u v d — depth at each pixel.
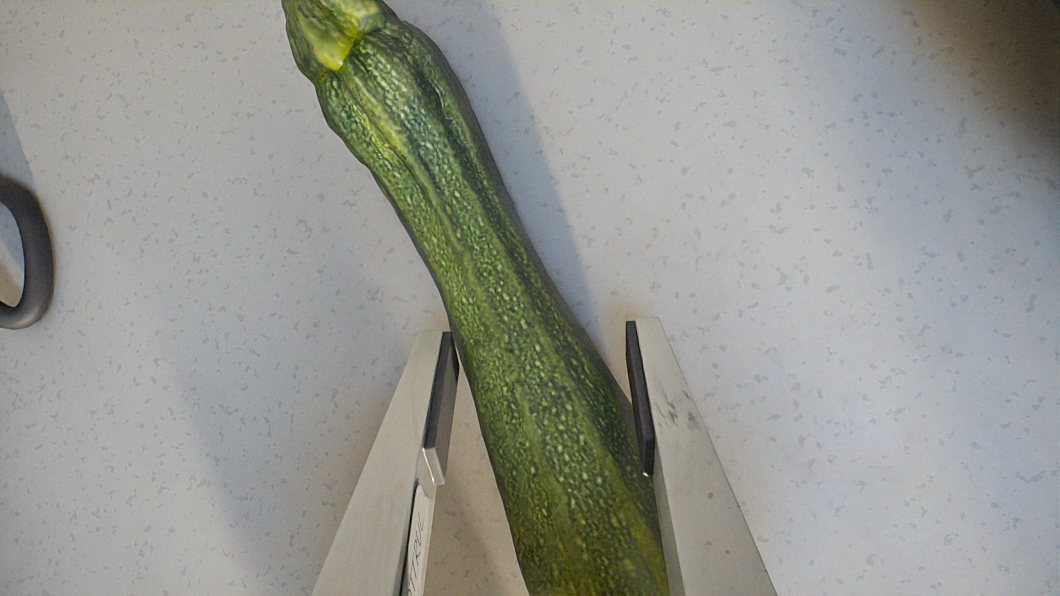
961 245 0.147
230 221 0.187
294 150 0.184
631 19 0.165
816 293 0.153
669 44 0.163
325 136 0.182
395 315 0.175
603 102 0.166
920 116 0.150
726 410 0.156
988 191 0.146
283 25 0.186
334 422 0.178
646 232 0.162
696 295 0.159
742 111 0.158
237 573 0.182
